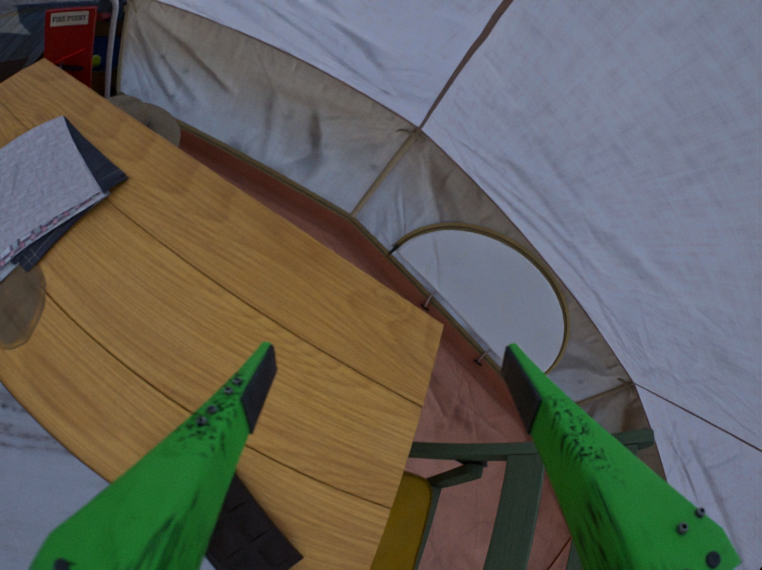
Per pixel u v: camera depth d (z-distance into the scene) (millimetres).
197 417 82
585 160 403
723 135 163
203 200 351
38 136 239
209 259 324
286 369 312
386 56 590
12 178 210
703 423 550
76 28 570
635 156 301
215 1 603
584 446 70
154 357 251
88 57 688
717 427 482
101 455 185
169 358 258
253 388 102
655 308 484
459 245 1117
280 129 1086
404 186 1126
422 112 829
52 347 198
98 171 281
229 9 637
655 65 187
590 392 1117
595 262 621
